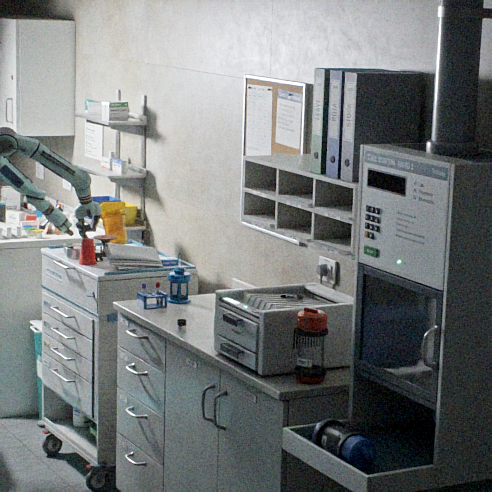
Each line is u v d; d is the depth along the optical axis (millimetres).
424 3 4527
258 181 5092
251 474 4667
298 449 4268
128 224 6624
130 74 6662
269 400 4516
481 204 3941
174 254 6370
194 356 4993
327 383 4535
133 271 5807
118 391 5652
